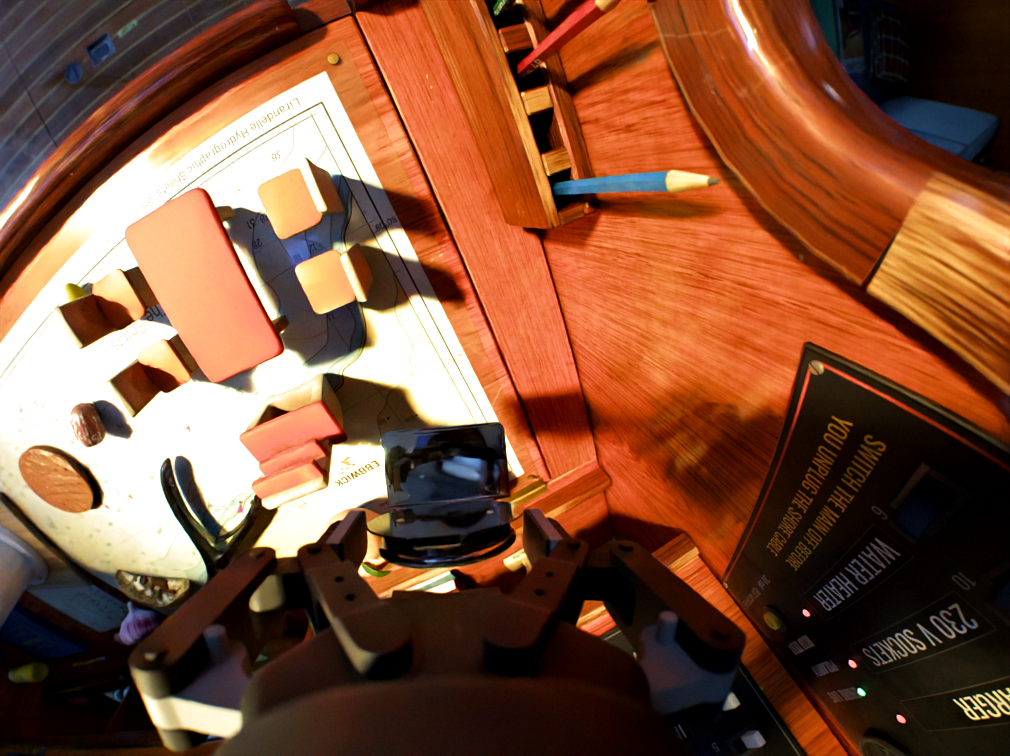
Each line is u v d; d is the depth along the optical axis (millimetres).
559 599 71
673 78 83
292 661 52
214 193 170
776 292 94
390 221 218
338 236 212
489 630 57
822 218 59
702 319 138
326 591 70
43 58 337
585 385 341
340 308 237
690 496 223
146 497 253
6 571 176
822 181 54
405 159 200
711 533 211
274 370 243
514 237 250
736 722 145
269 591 86
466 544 122
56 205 124
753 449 139
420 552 120
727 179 89
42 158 463
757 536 153
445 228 232
